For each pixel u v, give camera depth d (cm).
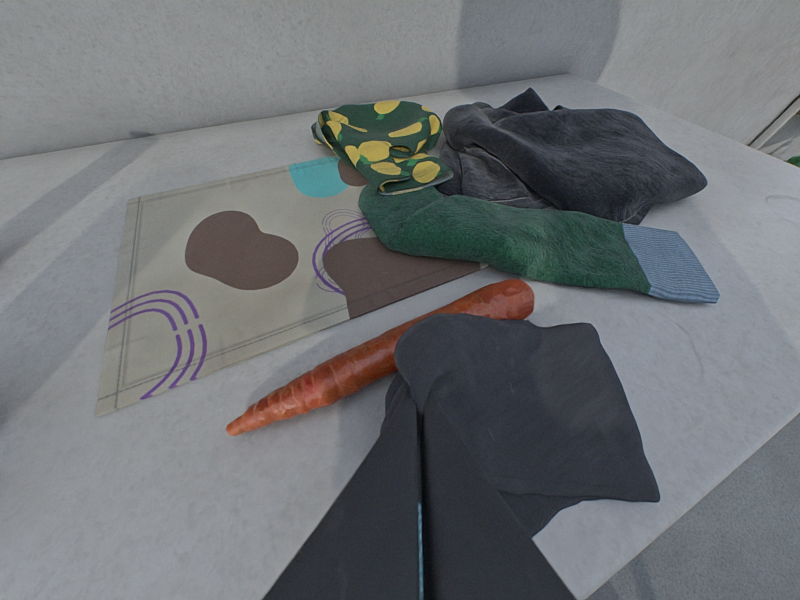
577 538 10.6
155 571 9.8
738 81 69.0
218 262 18.5
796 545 66.6
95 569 9.8
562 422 12.7
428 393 8.9
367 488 5.6
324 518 5.0
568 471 11.6
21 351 14.7
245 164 26.3
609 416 12.5
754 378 14.7
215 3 25.0
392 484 5.7
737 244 21.1
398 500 5.4
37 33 22.2
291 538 10.5
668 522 11.0
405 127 28.3
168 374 13.9
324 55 31.1
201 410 13.1
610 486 11.2
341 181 24.6
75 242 19.6
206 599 9.5
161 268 18.1
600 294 17.9
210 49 27.0
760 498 72.2
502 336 13.3
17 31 21.7
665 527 11.0
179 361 14.3
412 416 8.0
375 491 5.6
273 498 11.2
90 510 10.8
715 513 70.2
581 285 17.7
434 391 10.1
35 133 26.2
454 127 24.7
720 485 73.8
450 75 38.5
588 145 24.8
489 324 13.0
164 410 13.1
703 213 23.3
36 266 18.2
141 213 21.4
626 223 21.4
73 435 12.4
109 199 22.7
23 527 10.4
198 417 12.9
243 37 27.4
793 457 78.1
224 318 15.9
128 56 25.1
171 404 13.3
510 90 40.0
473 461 6.5
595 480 11.3
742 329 16.5
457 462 6.4
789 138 116.3
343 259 18.9
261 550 10.2
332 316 16.2
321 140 27.7
